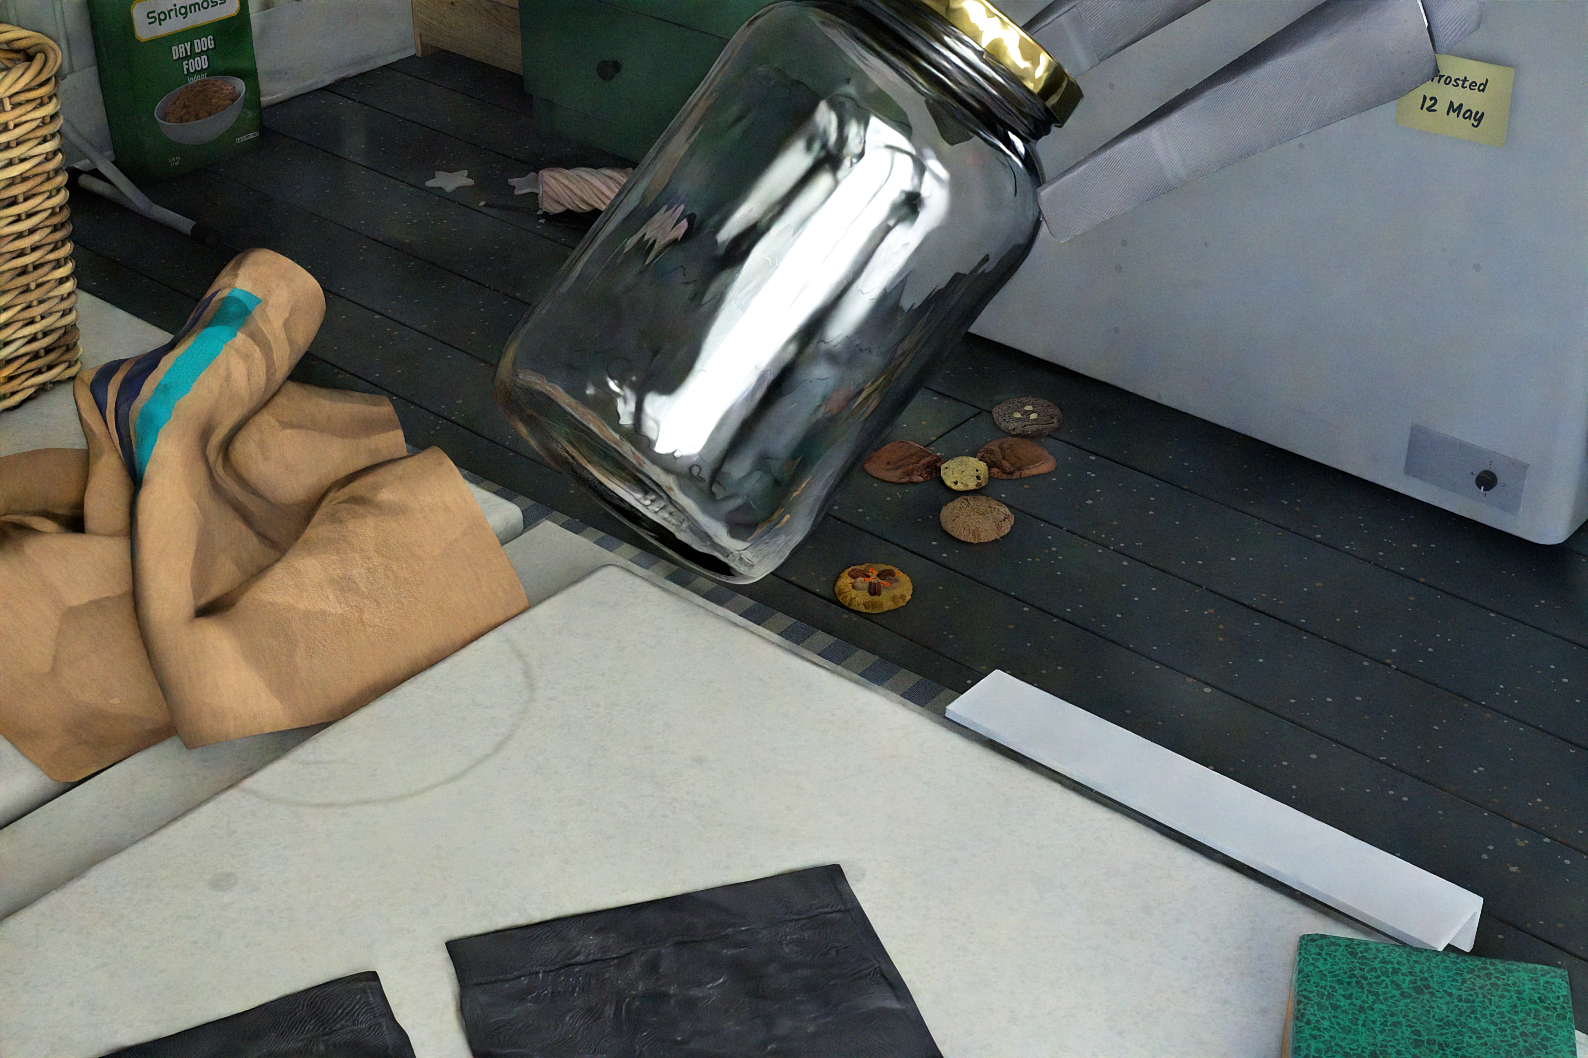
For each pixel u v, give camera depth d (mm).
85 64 3572
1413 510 2731
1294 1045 623
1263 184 2631
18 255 1098
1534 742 2338
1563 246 2410
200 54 3537
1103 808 784
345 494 928
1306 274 2643
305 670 855
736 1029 688
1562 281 2428
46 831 808
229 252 3358
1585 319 2430
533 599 936
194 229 3372
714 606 931
